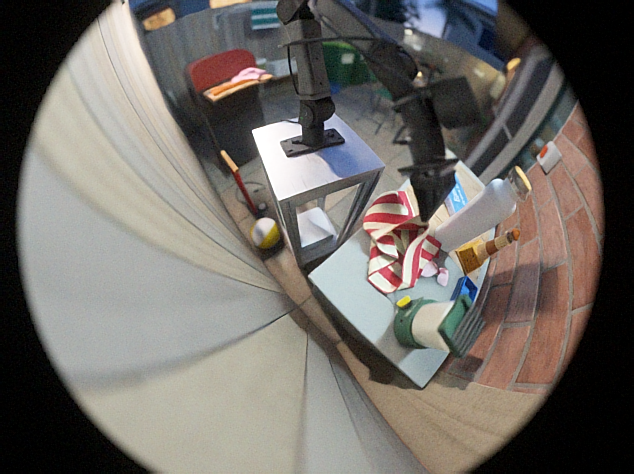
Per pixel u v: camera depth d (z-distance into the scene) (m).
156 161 0.199
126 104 0.110
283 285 1.085
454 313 0.148
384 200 0.357
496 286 0.231
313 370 0.220
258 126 1.256
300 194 0.389
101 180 0.054
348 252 0.331
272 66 1.724
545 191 0.133
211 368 0.069
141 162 0.136
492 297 0.222
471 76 1.459
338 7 0.105
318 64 0.251
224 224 0.604
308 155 0.441
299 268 1.109
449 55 1.495
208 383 0.055
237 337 0.134
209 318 0.117
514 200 0.133
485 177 0.945
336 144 0.464
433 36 1.382
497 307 0.185
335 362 0.424
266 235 1.051
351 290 0.297
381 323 0.266
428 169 0.180
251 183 1.467
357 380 0.408
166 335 0.058
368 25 0.116
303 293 1.063
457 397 0.102
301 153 0.445
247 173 1.524
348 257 0.326
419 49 1.880
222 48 1.234
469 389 0.096
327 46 1.815
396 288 0.271
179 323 0.077
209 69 0.616
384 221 0.343
